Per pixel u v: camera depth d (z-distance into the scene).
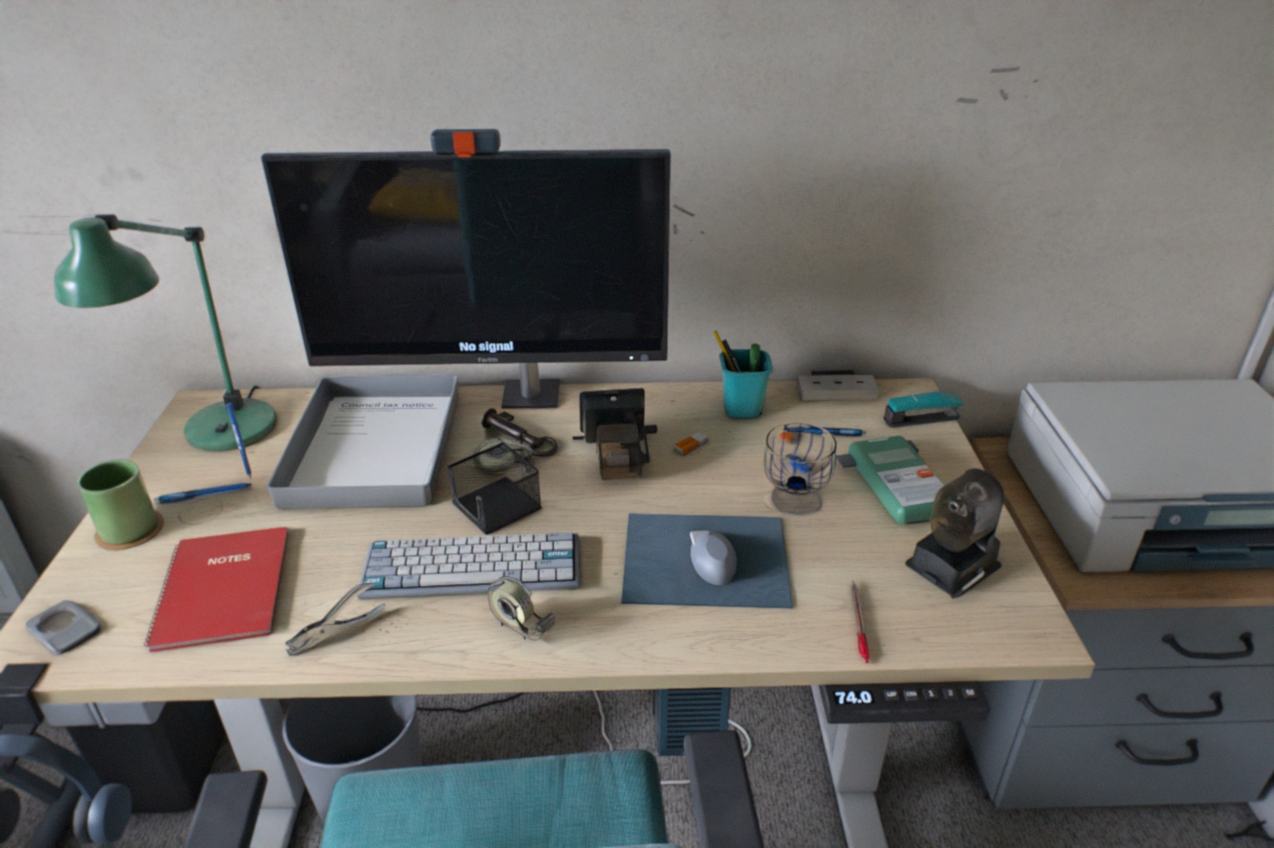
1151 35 1.439
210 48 1.407
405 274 1.311
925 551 1.280
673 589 1.269
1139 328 1.726
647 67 1.442
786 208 1.575
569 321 1.360
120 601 1.254
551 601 1.254
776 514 1.408
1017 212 1.592
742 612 1.236
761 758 1.912
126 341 1.676
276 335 1.679
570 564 1.285
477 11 1.390
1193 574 1.500
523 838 1.226
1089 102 1.492
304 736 1.740
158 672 1.151
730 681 1.157
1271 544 1.472
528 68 1.437
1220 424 1.566
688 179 1.542
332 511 1.414
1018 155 1.537
